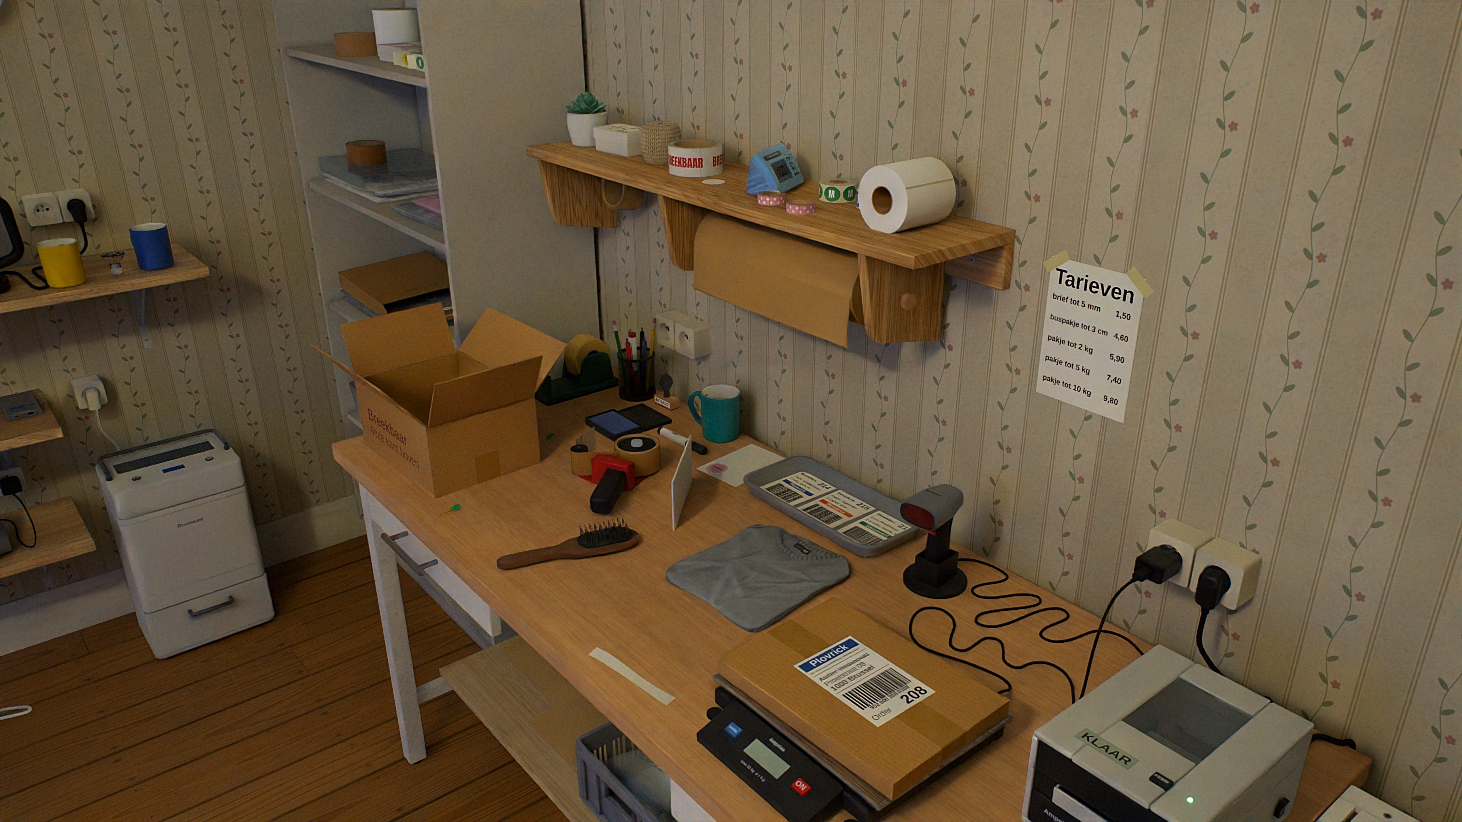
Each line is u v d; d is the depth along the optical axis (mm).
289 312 3014
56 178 2561
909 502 1578
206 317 2877
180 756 2462
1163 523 1472
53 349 2671
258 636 2882
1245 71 1251
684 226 1942
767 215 1648
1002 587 1656
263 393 3040
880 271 1568
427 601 3031
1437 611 1241
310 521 3240
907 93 1654
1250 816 1127
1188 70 1303
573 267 2455
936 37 1583
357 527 3345
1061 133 1462
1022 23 1464
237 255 2877
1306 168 1226
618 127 2119
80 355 2714
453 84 2140
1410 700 1293
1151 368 1449
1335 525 1308
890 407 1867
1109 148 1412
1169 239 1380
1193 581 1430
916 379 1800
